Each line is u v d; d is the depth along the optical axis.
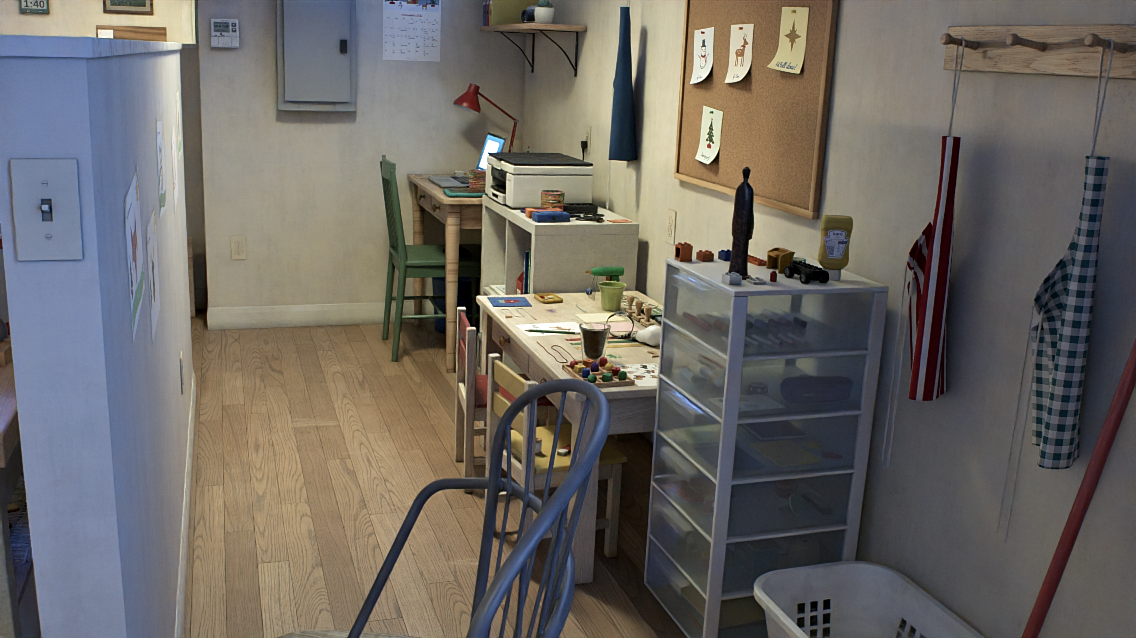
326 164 4.996
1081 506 1.653
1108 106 1.768
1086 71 1.787
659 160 3.631
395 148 5.080
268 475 3.340
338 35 4.779
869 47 2.429
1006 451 2.044
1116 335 1.772
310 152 4.959
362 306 5.218
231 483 3.264
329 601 2.592
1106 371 1.796
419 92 5.050
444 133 5.137
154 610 1.730
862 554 2.535
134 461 1.512
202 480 3.275
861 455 2.417
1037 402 1.928
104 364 1.205
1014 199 1.997
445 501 3.210
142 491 1.620
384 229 5.162
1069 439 1.772
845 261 2.351
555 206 3.807
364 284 5.199
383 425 3.836
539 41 4.928
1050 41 1.864
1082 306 1.722
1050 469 1.931
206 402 3.992
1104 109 1.776
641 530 3.069
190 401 3.665
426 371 4.508
